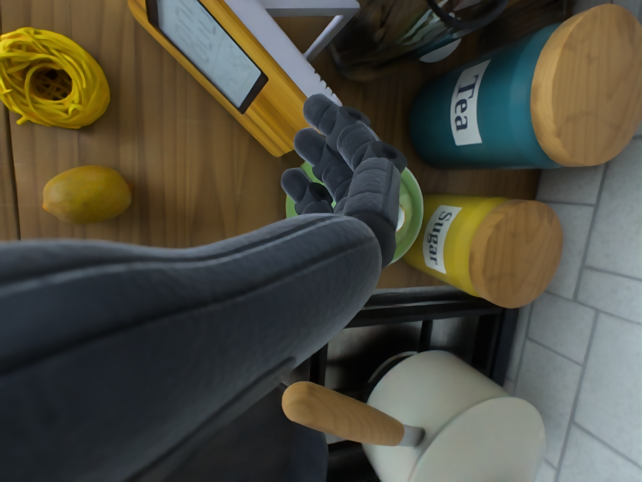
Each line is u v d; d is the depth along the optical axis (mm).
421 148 344
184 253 53
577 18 204
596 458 370
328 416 203
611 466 356
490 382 339
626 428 344
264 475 340
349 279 70
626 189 346
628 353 343
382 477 329
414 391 334
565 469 401
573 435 393
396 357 429
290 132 239
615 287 354
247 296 53
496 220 253
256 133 284
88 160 256
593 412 374
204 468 313
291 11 201
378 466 335
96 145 256
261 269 57
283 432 338
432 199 339
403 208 251
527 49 225
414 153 362
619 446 350
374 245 80
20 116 237
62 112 223
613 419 355
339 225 73
